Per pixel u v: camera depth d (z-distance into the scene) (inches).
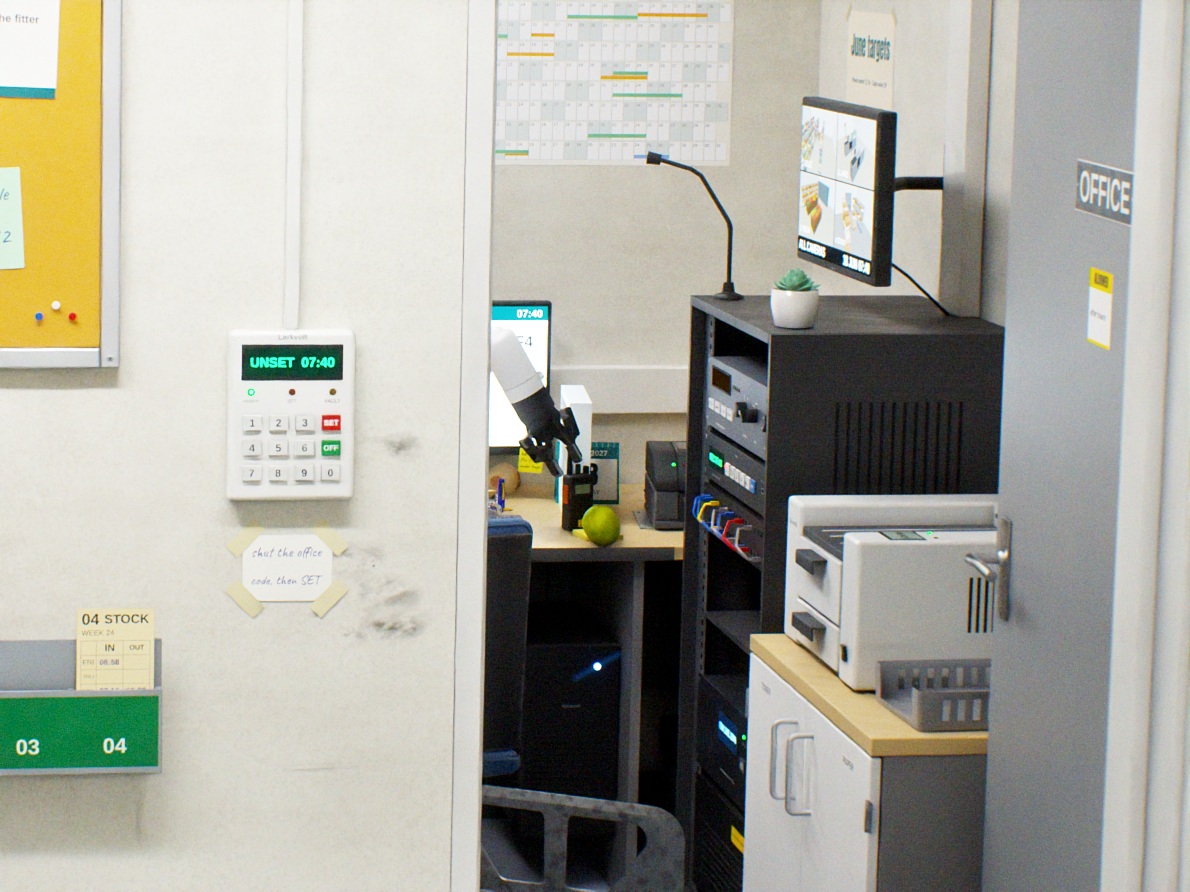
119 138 136.84
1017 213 184.04
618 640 252.56
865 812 191.82
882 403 219.76
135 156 137.74
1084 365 170.68
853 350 219.12
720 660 244.49
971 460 221.10
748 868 219.68
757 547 225.59
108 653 138.74
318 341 138.73
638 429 272.68
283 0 137.62
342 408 139.23
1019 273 183.52
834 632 205.58
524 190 268.92
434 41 138.61
